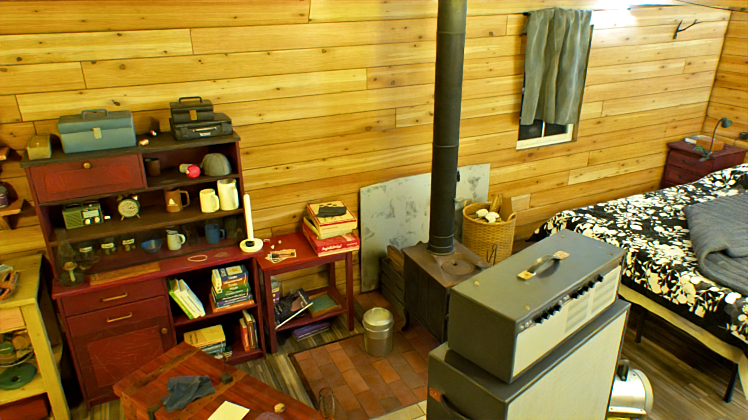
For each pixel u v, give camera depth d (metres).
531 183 4.395
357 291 4.031
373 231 3.846
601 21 4.100
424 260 3.253
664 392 3.092
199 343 3.230
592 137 4.504
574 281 1.713
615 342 2.041
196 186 3.218
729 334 2.822
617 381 2.694
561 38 3.851
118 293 2.832
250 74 3.128
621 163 4.771
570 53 3.928
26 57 2.651
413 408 2.971
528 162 4.300
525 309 1.571
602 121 4.486
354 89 3.439
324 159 3.524
